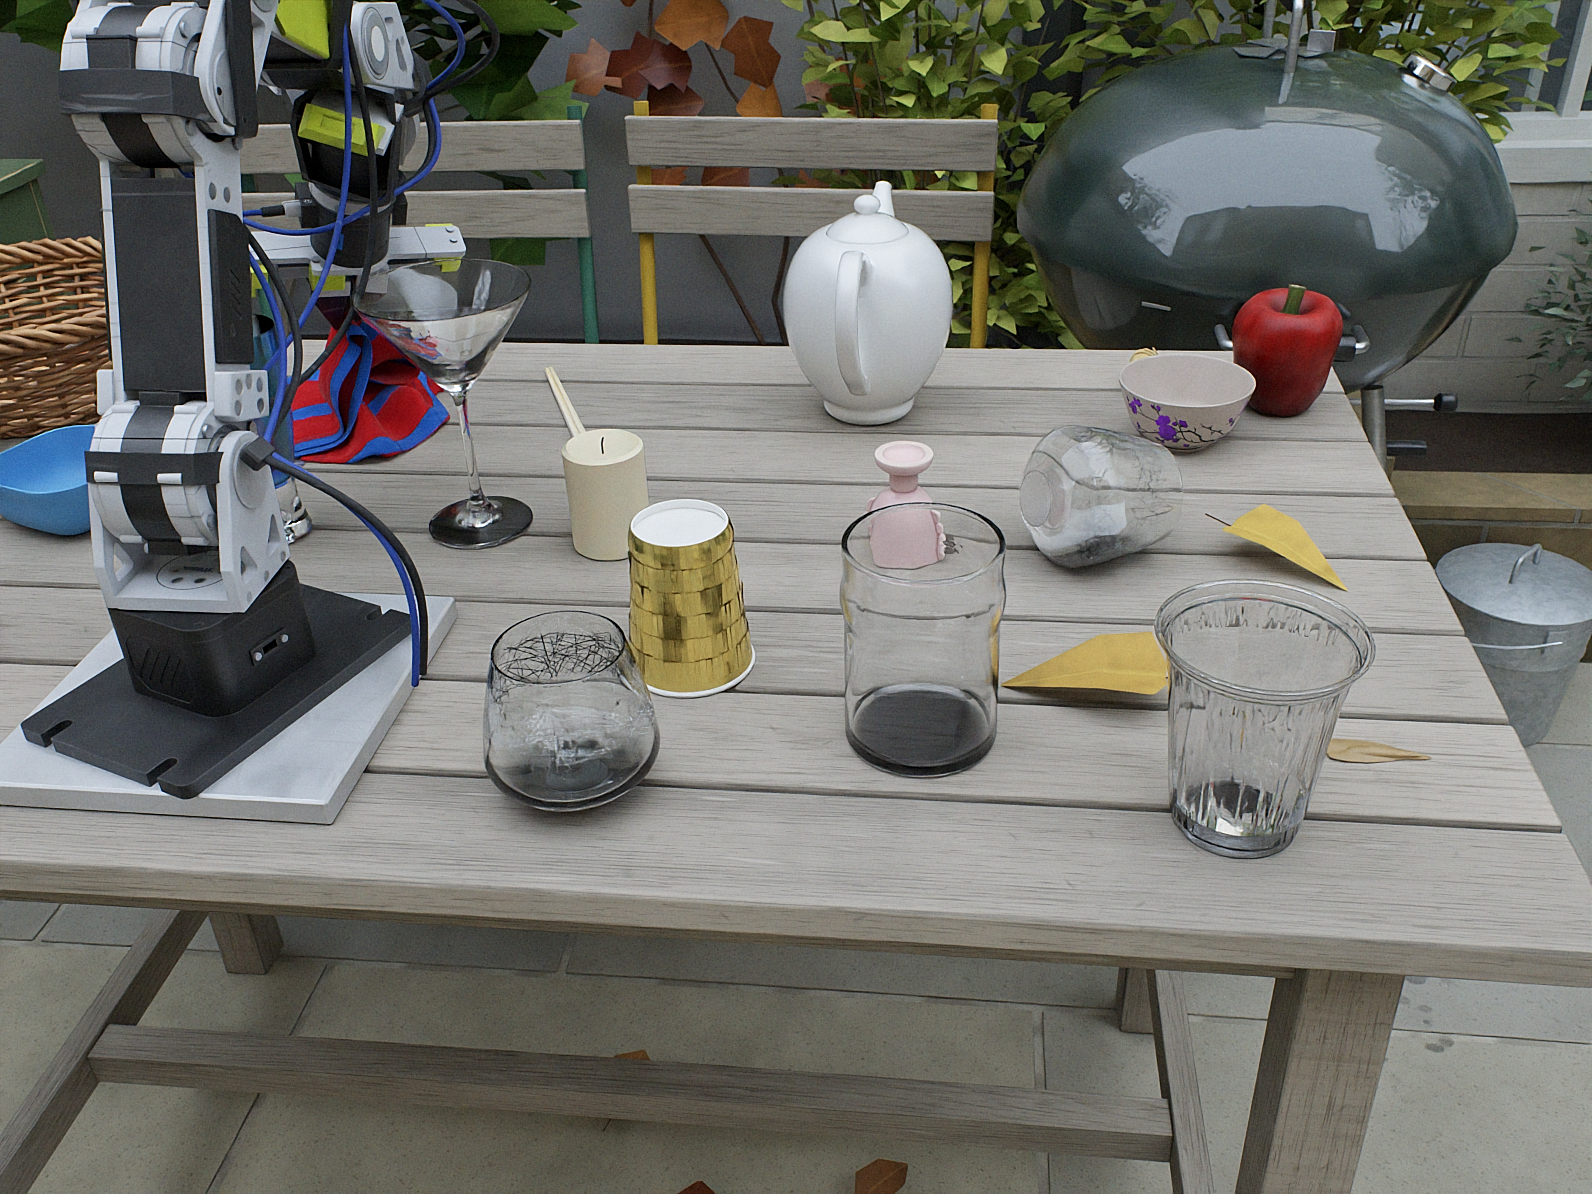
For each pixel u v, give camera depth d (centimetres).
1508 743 77.8
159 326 76.1
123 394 76.9
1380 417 145.8
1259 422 112.4
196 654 77.5
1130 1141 124.2
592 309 174.9
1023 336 225.9
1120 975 155.2
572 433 114.2
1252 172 129.1
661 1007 160.9
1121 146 136.5
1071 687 83.5
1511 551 194.1
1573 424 227.9
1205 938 67.2
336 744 78.7
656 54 213.4
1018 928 68.3
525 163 167.3
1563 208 216.1
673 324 242.4
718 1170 142.9
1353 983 74.2
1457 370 230.8
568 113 166.6
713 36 208.6
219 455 75.6
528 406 119.9
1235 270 129.5
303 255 103.1
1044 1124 124.7
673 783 77.7
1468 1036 154.3
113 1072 135.7
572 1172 143.4
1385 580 92.2
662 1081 129.9
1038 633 88.4
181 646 77.5
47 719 80.1
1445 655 84.9
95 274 250.4
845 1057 154.1
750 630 89.8
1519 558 186.1
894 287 105.7
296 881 72.4
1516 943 65.7
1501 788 74.7
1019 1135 125.5
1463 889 68.7
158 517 75.3
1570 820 181.9
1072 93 207.0
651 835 73.9
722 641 83.1
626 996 162.5
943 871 70.8
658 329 243.2
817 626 89.9
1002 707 82.1
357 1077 132.0
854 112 212.9
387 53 93.9
